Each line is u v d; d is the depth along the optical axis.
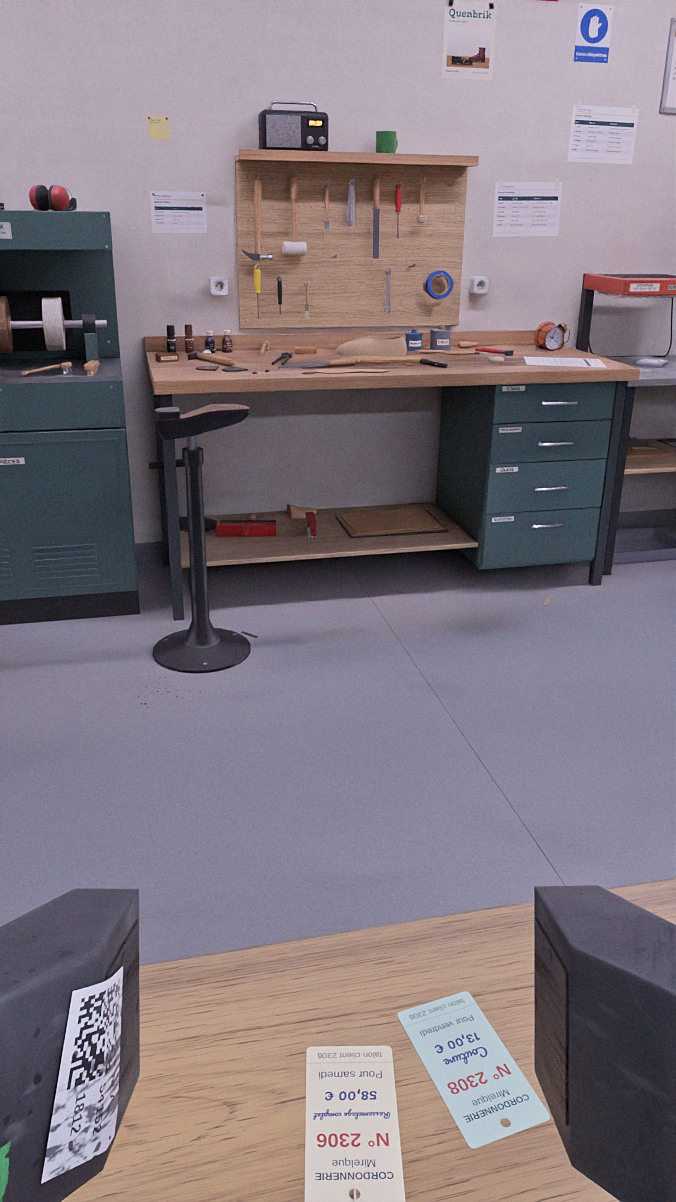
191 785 2.480
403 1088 0.519
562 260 3.974
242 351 3.739
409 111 3.610
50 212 3.038
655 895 0.669
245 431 3.923
